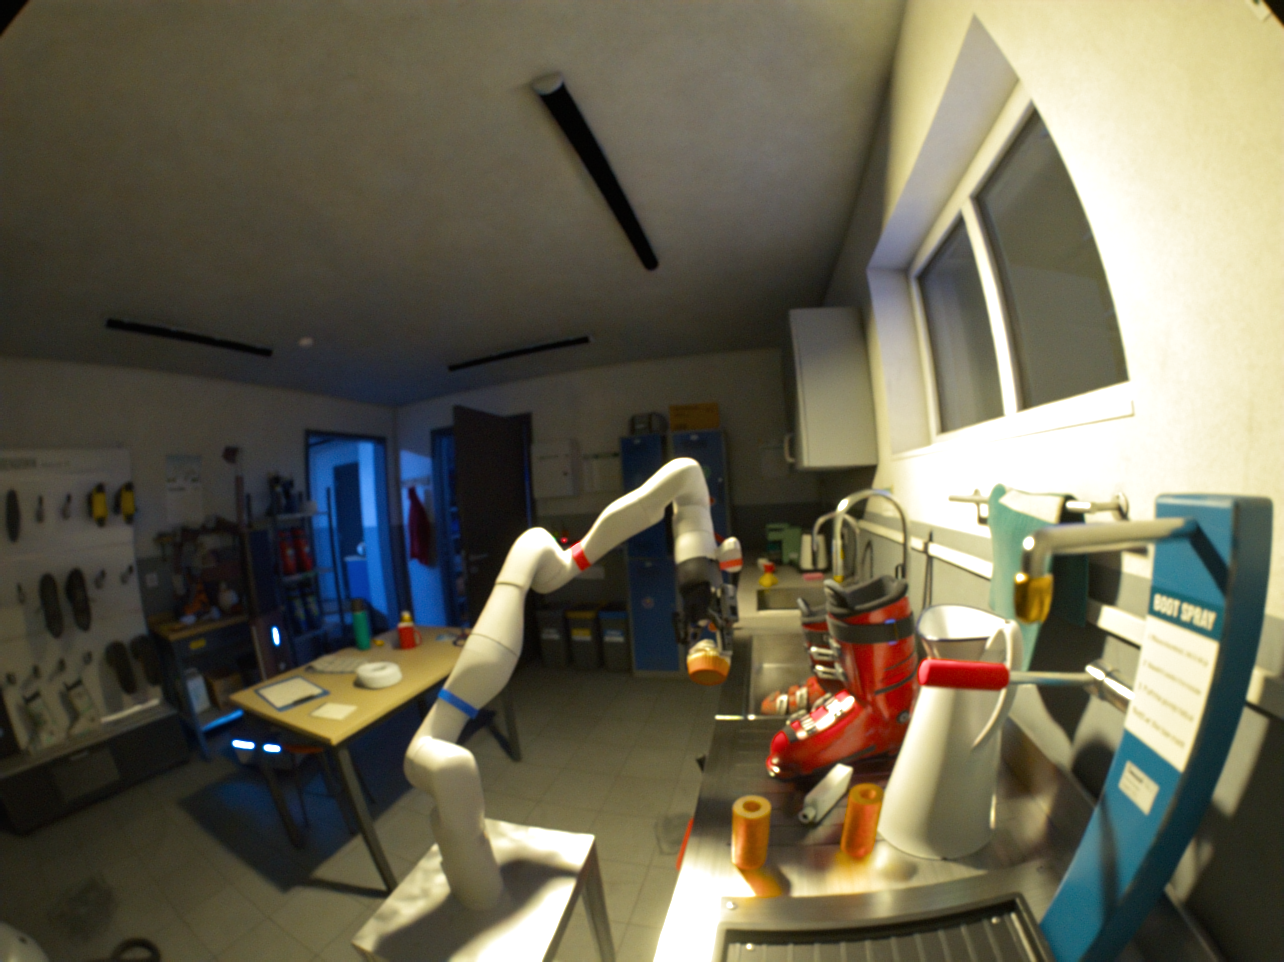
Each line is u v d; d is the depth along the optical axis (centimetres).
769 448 344.3
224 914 75.2
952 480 98.1
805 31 61.0
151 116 32.9
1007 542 56.6
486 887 58.4
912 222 107.6
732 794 69.3
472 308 225.6
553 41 65.8
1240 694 11.8
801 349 170.9
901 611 67.6
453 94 77.5
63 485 106.8
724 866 52.0
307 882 108.7
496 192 127.7
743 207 148.2
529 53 68.6
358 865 126.6
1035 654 59.5
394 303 199.6
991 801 44.4
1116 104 16.3
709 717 265.3
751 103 90.8
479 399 400.5
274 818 140.0
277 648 192.5
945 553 101.4
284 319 180.5
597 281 212.0
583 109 92.7
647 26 63.3
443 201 126.3
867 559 194.7
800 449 185.2
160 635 162.0
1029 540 21.4
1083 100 21.1
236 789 151.4
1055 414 68.3
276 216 102.1
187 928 59.3
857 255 152.3
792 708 108.2
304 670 151.3
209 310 141.1
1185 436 25.1
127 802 101.5
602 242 173.2
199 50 25.9
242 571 177.8
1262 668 12.6
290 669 202.1
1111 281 32.0
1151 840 14.7
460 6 49.0
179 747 153.1
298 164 82.9
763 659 157.5
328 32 42.6
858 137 99.4
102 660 125.5
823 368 169.5
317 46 45.1
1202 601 15.5
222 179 71.9
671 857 146.8
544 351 318.4
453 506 472.7
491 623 72.3
